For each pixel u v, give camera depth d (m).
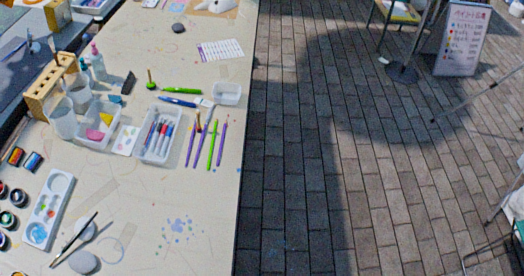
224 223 0.511
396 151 1.491
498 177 1.278
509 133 1.580
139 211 0.498
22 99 0.634
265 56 2.177
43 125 0.623
